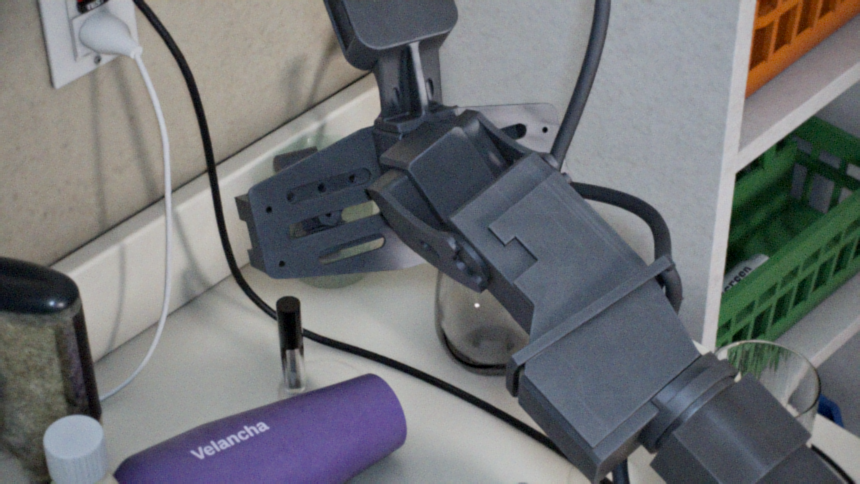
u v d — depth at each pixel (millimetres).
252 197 811
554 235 722
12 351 1135
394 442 1249
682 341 705
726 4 1226
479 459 1274
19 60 1192
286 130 1406
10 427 1184
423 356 1350
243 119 1380
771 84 1383
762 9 1317
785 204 1719
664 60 1293
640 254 1414
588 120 1381
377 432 1234
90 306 1315
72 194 1283
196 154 1359
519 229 723
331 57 1423
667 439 697
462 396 1313
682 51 1276
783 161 1675
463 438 1289
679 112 1307
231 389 1327
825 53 1412
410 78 799
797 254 1541
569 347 705
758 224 1697
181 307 1393
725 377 705
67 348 1131
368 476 1263
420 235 760
